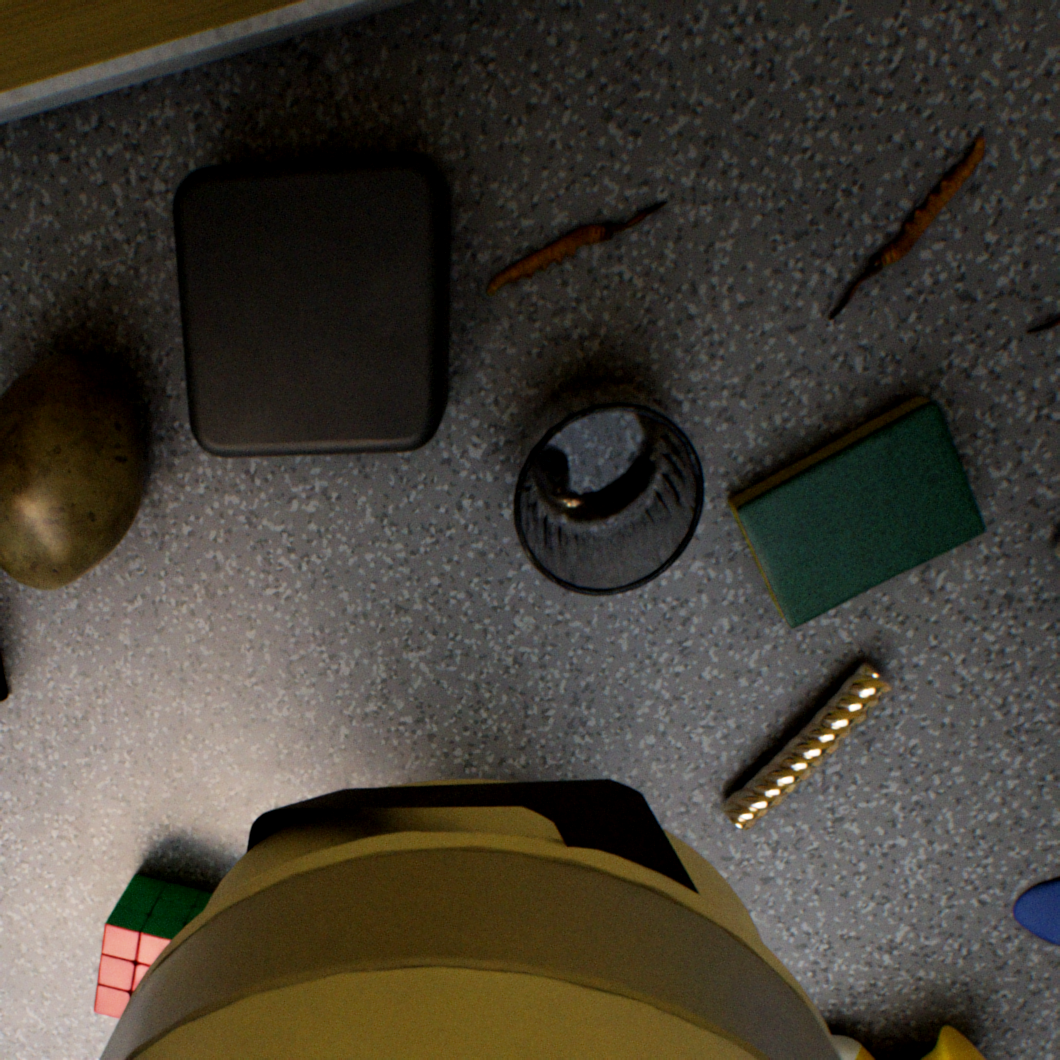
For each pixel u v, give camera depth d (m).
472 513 0.540
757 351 0.492
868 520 0.494
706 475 0.517
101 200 0.504
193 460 0.548
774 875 0.598
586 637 0.558
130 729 0.616
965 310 0.474
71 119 0.492
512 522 0.539
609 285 0.489
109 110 0.488
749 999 0.097
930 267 0.469
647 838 0.112
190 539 0.565
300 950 0.097
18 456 0.491
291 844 0.151
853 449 0.483
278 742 0.607
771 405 0.501
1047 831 0.566
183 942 0.116
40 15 0.381
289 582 0.567
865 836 0.581
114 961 0.618
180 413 0.539
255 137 0.485
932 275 0.470
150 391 0.537
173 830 0.640
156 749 0.619
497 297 0.498
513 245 0.488
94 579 0.582
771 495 0.496
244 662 0.590
